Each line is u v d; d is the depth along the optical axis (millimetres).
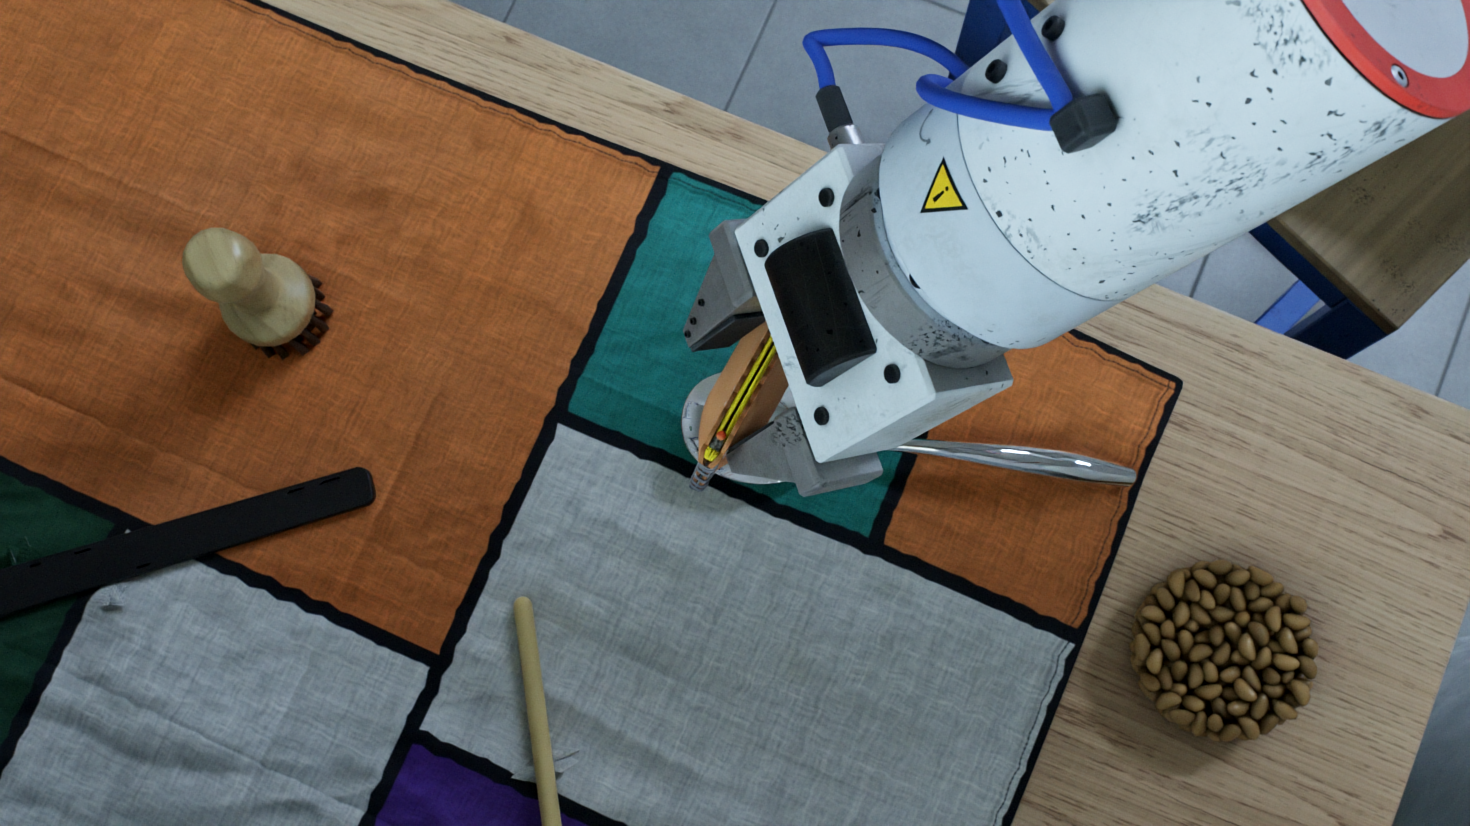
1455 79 339
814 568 829
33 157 891
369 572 838
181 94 896
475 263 870
